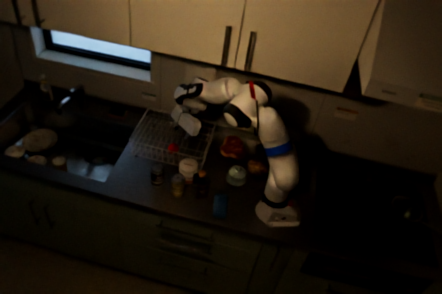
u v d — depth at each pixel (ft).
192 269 6.840
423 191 6.673
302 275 6.171
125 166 6.324
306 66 4.732
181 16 4.670
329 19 4.277
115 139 7.385
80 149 7.342
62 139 7.487
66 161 7.066
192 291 7.668
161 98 7.070
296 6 4.268
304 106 6.477
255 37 4.634
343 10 4.173
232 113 4.580
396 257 5.558
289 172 4.876
